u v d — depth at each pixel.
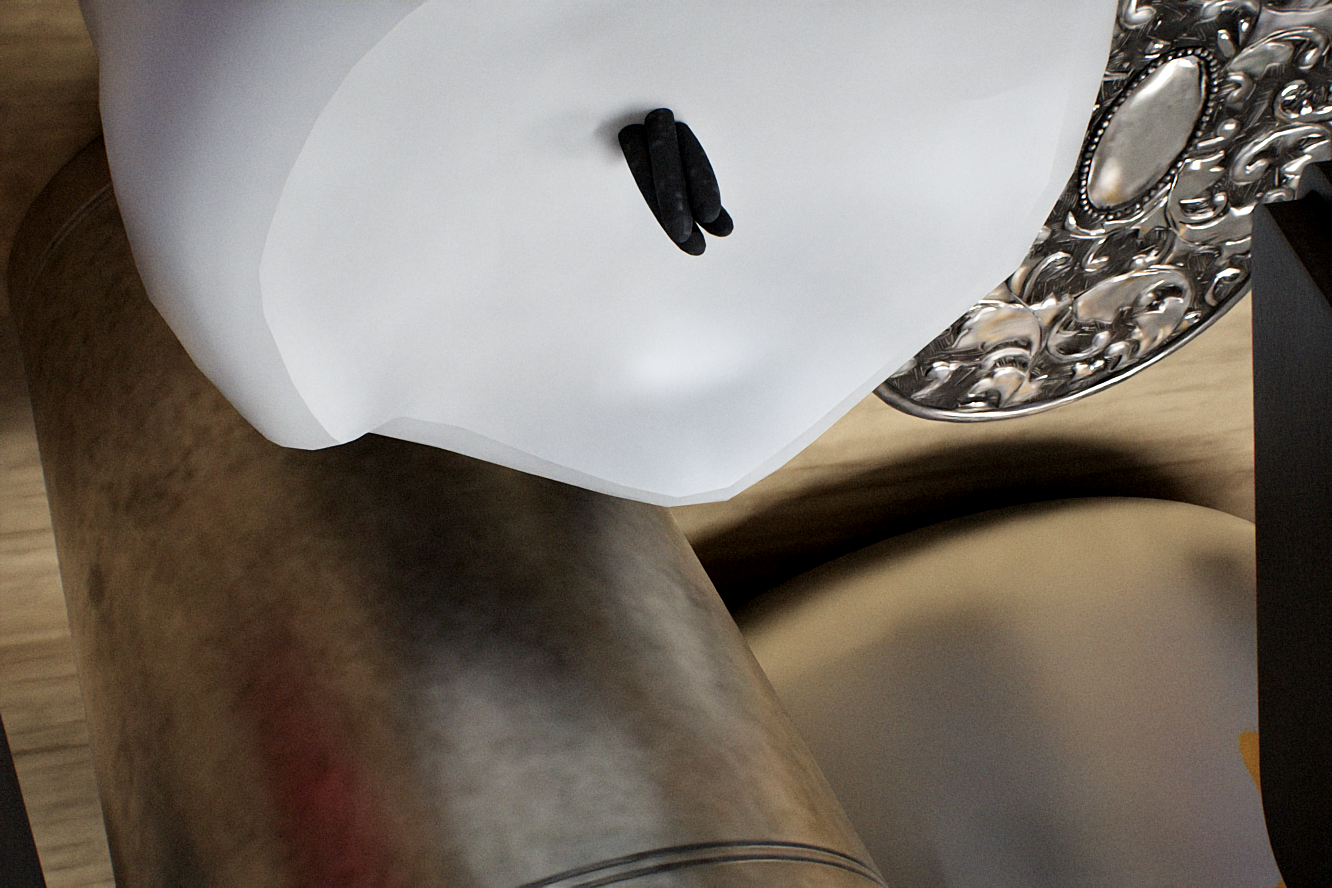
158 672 0.222
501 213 0.181
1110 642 0.340
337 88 0.159
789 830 0.209
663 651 0.217
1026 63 0.187
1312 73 0.266
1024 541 0.348
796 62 0.178
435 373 0.192
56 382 0.248
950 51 0.182
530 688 0.209
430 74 0.159
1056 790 0.328
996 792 0.329
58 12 0.241
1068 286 0.281
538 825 0.200
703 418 0.199
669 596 0.225
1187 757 0.334
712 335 0.197
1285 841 0.108
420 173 0.172
